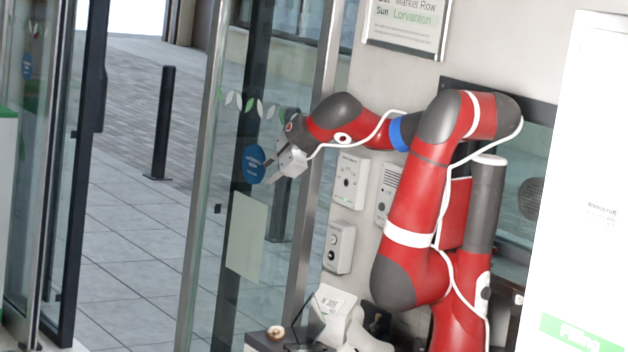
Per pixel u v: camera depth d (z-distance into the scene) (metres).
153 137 10.469
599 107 1.701
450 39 2.903
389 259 2.418
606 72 1.690
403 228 2.392
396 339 2.961
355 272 3.226
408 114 2.681
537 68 2.663
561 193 1.762
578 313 1.736
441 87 2.924
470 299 2.543
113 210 7.647
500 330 3.027
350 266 3.233
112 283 6.115
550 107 2.624
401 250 2.403
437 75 2.944
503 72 2.752
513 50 2.725
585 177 1.724
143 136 10.443
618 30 1.673
